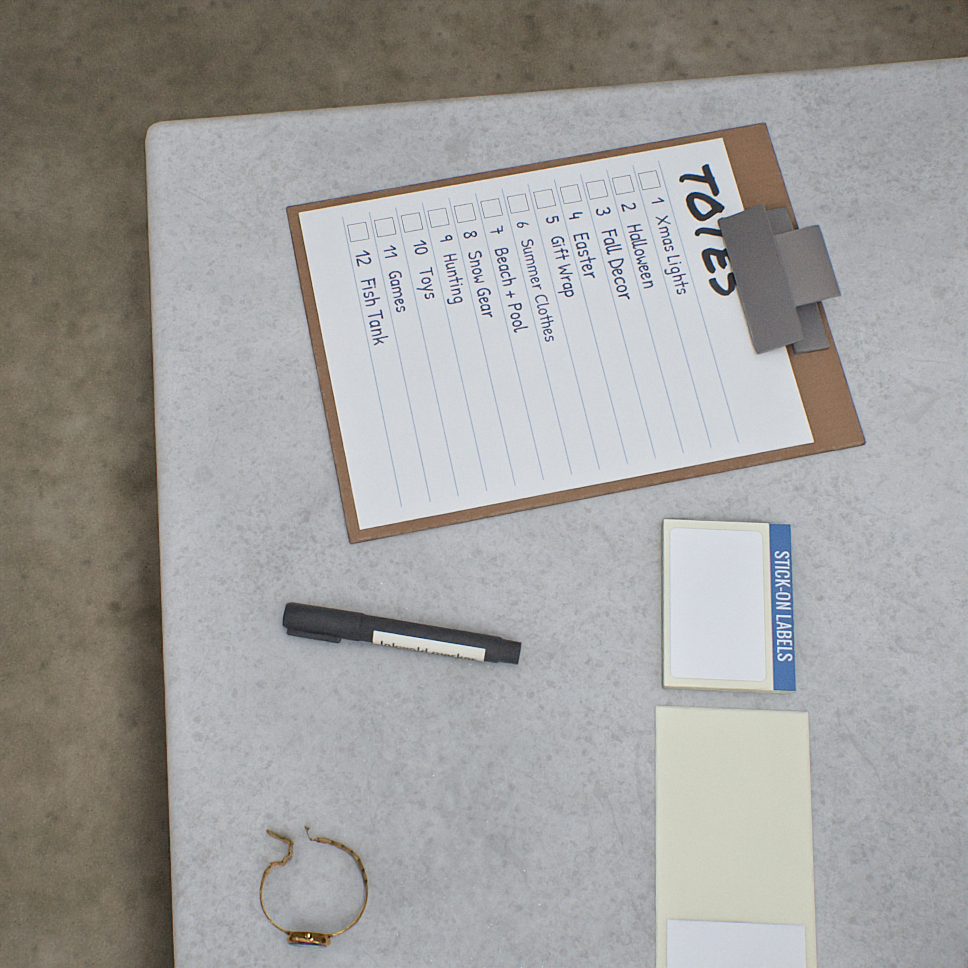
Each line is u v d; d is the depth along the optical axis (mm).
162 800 1614
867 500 946
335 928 859
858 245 1004
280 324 982
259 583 925
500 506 939
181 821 879
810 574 930
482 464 947
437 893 866
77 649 1667
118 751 1631
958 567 932
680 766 890
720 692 905
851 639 916
